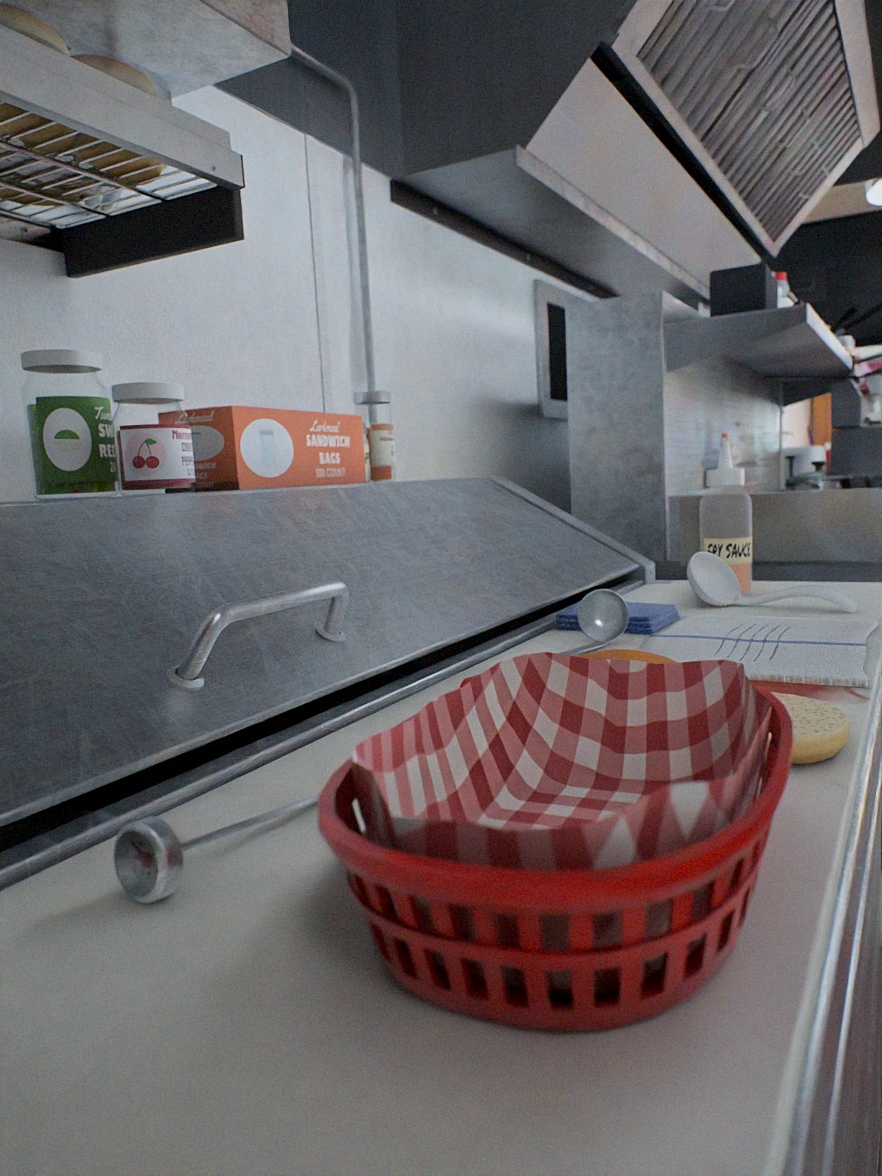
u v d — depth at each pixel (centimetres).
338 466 103.6
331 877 34.2
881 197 450.4
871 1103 92.1
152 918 31.7
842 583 106.3
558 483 227.0
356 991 26.5
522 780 40.9
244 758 48.1
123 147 72.1
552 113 145.2
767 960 27.0
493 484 123.2
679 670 40.8
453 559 87.1
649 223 205.0
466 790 37.6
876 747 51.6
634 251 213.0
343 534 80.9
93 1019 25.9
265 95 124.3
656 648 71.5
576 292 236.0
